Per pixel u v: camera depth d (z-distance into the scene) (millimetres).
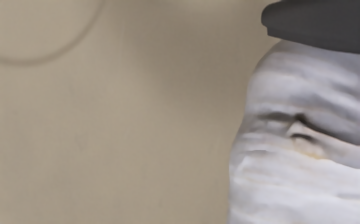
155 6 189
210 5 213
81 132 168
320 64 75
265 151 74
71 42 163
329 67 75
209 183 221
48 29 156
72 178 167
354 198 67
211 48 215
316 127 71
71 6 162
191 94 208
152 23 189
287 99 76
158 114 194
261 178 74
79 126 167
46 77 157
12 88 149
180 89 203
